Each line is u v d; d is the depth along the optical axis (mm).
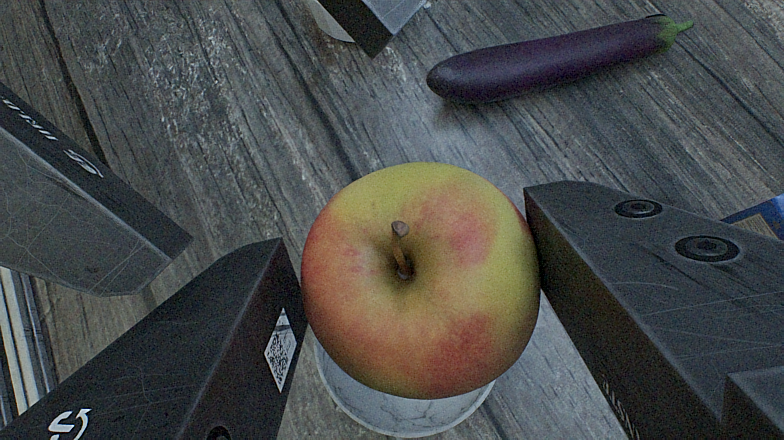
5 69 497
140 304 408
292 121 434
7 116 88
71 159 95
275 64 453
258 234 410
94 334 407
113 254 89
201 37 473
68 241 87
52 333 413
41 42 500
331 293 98
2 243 85
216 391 69
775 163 366
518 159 395
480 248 91
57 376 402
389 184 101
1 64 500
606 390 76
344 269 98
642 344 58
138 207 102
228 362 74
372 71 436
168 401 65
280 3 470
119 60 479
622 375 68
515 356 99
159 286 410
